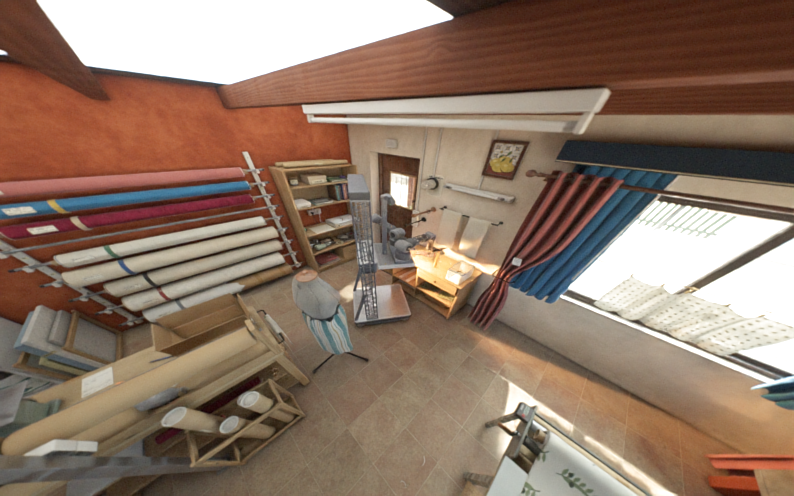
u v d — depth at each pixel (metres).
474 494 1.201
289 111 2.083
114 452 0.951
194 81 1.524
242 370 1.169
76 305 1.849
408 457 1.440
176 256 1.958
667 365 1.562
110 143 1.500
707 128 0.958
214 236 2.259
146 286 1.933
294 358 2.013
